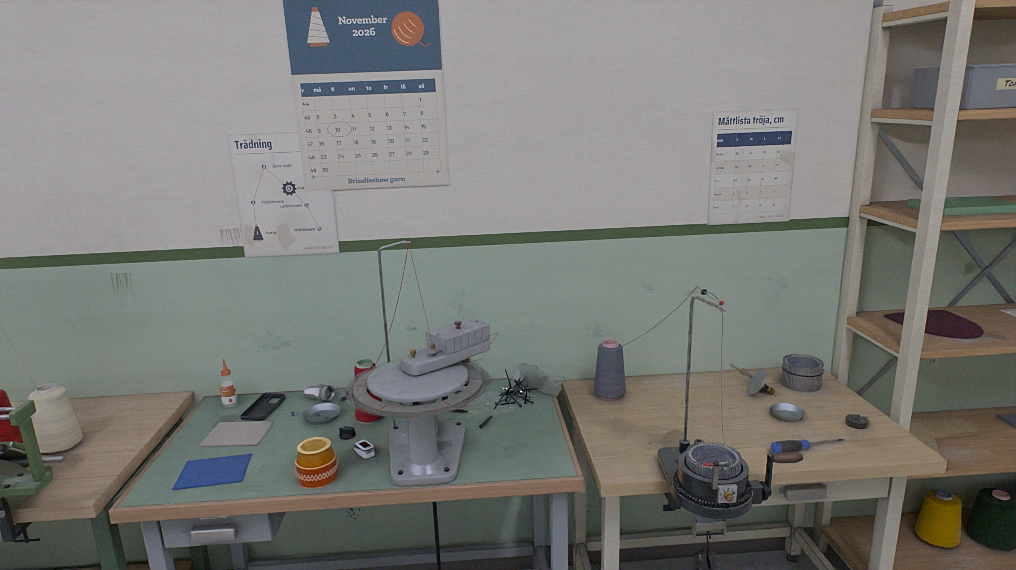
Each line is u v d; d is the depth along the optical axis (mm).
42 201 1883
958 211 1780
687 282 2076
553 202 1979
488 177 1945
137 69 1802
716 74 1905
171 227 1926
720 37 1877
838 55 1912
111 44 1781
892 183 2030
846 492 1713
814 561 2144
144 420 1879
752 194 2008
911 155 2009
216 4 1770
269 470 1637
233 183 1903
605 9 1837
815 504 2340
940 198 1680
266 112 1855
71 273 1944
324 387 1985
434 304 2043
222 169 1890
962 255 2111
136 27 1773
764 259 2071
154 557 1606
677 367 2156
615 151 1948
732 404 1931
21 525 1515
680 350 2140
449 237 1987
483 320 2068
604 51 1868
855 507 2355
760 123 1949
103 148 1854
